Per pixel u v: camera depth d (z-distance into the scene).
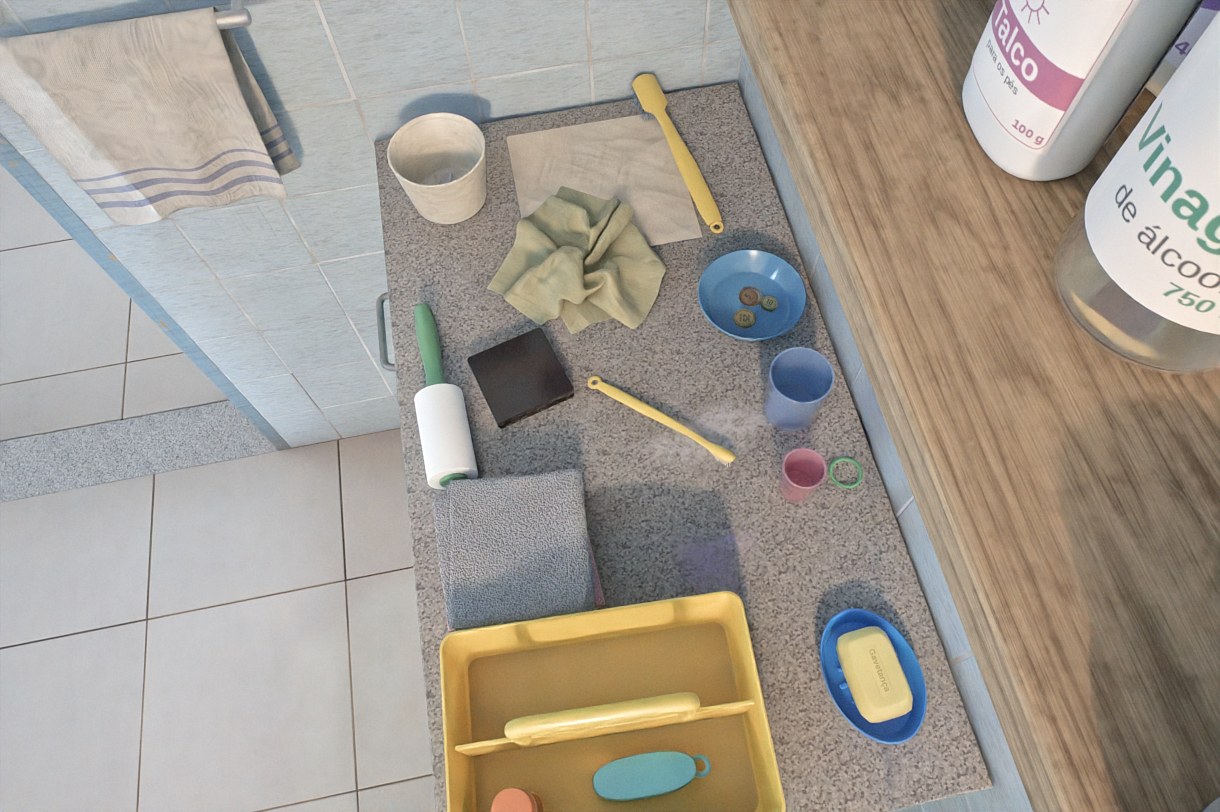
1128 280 0.233
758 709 0.717
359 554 1.737
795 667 0.799
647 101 1.083
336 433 1.829
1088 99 0.253
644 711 0.637
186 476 1.824
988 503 0.240
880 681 0.751
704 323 0.971
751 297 0.977
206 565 1.734
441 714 0.787
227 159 0.993
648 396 0.931
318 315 1.442
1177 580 0.229
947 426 0.251
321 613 1.685
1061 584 0.229
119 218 1.029
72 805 1.538
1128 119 0.303
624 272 1.002
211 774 1.557
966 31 0.325
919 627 0.813
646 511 0.871
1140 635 0.223
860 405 0.917
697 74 1.134
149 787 1.550
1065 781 0.208
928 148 0.299
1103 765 0.209
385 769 1.554
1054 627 0.224
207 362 1.500
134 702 1.617
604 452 0.902
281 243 1.266
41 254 2.100
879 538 0.853
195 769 1.561
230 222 1.207
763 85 0.334
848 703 0.781
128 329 1.996
